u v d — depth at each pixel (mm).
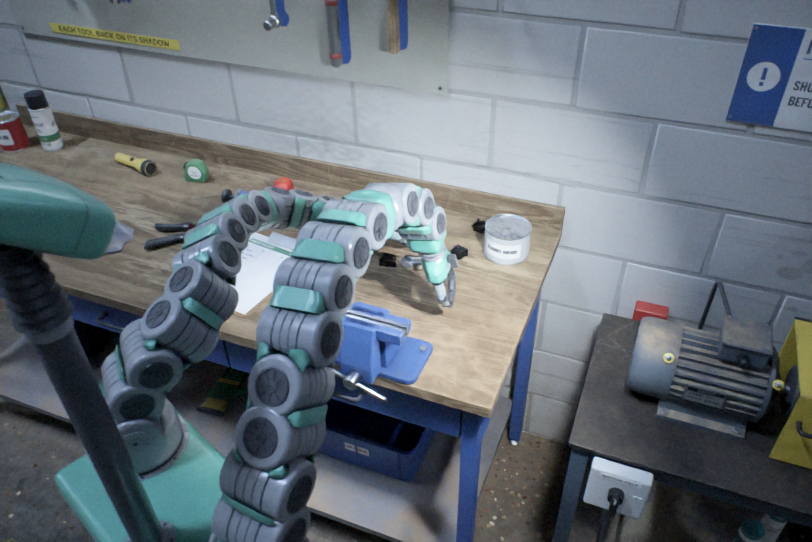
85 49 2164
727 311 1543
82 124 2348
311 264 1009
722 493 1439
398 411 1552
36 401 2328
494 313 1613
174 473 1301
